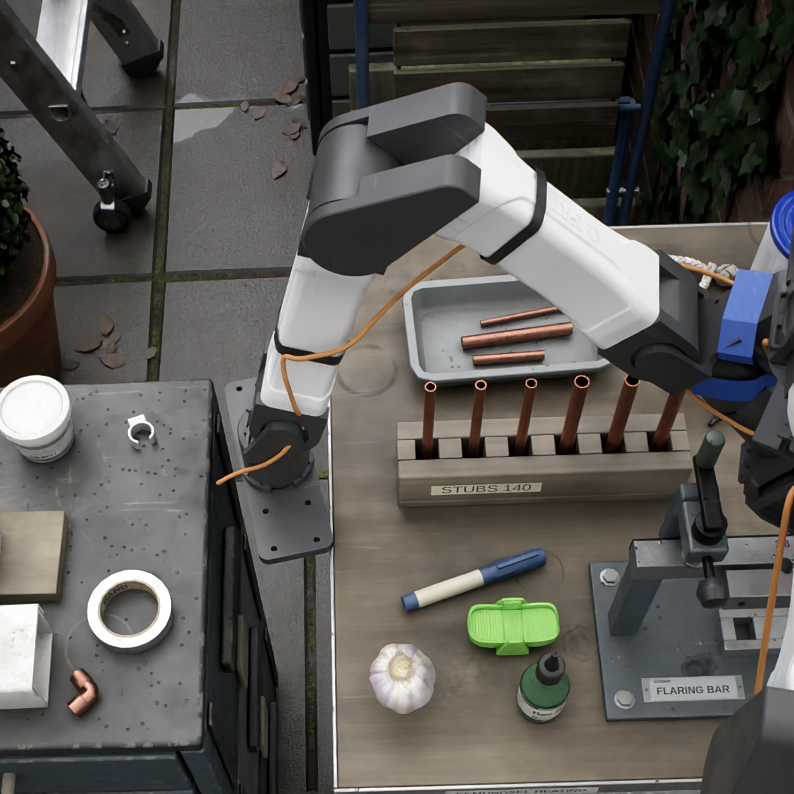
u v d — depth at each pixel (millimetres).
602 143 2024
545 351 1202
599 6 1559
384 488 1149
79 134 2228
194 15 2662
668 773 1022
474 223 791
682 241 1255
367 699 1063
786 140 1477
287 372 976
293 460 1106
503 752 1037
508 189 778
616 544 1113
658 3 1554
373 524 1134
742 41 1532
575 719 1046
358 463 1162
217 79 2575
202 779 1199
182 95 2561
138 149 2500
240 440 1099
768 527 1113
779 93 1495
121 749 1111
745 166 1546
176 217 2418
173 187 2452
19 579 1160
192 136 2508
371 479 1154
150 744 1105
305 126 2504
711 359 892
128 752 1121
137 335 2302
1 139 1860
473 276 1248
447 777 1030
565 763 1030
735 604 939
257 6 2664
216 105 2548
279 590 2064
